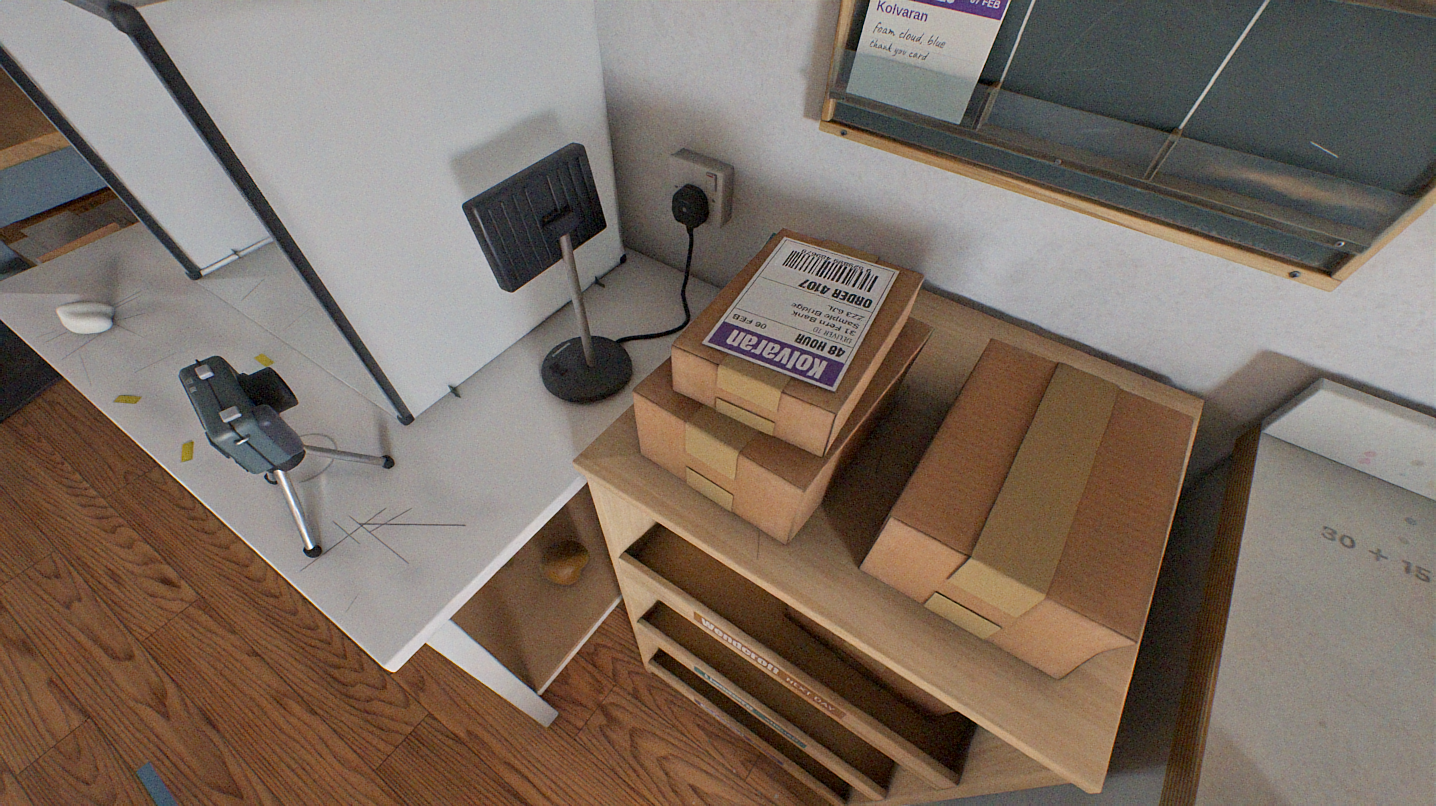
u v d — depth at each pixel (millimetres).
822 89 625
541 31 614
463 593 608
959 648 442
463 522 653
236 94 433
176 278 900
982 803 711
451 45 545
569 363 775
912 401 591
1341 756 402
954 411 458
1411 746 406
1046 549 385
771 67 641
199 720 1195
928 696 611
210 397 506
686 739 1187
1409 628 457
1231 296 541
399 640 573
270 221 492
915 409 585
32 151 886
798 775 1077
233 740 1174
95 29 693
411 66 525
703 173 758
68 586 1362
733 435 439
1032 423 450
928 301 685
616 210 859
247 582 1374
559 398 765
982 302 691
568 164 589
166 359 797
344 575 613
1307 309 515
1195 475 688
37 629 1301
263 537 638
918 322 520
